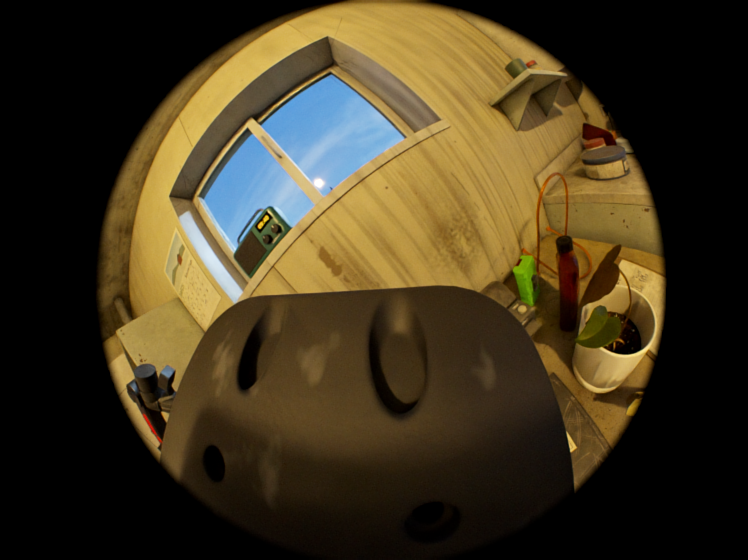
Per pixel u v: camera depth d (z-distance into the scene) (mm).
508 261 444
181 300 374
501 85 223
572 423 80
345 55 211
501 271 452
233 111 225
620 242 141
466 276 445
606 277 74
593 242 227
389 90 301
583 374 110
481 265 439
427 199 370
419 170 344
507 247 428
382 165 333
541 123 268
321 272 406
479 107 273
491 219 396
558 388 139
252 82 173
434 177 352
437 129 302
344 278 417
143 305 337
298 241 376
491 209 386
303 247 382
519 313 286
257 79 174
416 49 181
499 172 350
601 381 72
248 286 391
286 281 406
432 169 345
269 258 375
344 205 360
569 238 149
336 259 400
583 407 88
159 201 230
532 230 416
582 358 113
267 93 255
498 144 318
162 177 199
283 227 392
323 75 280
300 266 396
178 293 363
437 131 304
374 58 198
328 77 293
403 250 407
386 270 420
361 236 388
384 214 375
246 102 231
